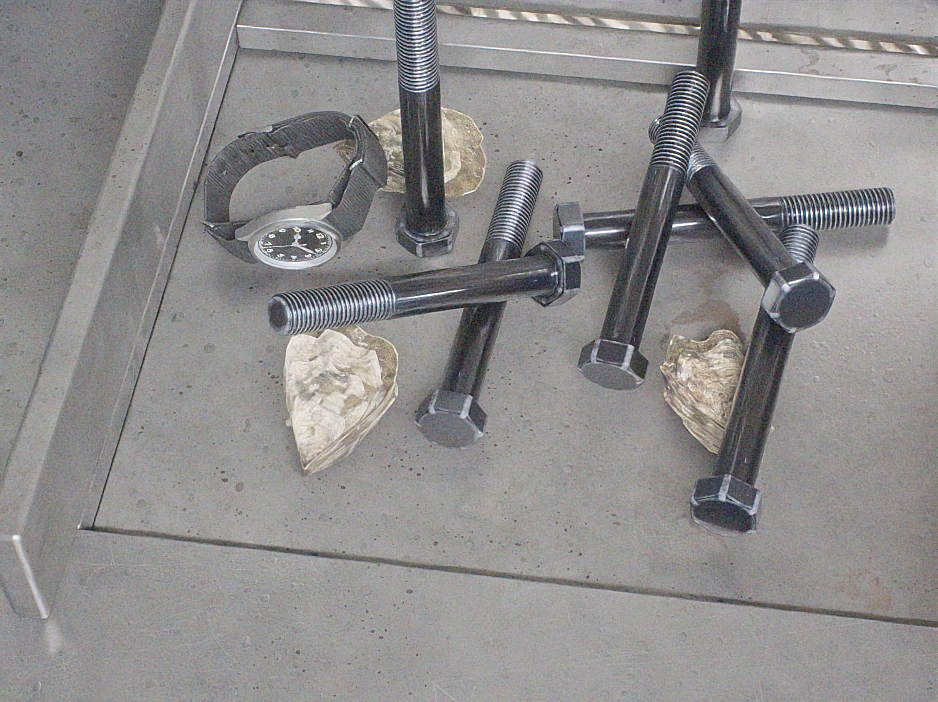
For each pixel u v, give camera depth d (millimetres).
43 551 691
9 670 697
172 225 820
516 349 797
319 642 701
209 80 854
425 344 799
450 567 737
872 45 869
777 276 741
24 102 863
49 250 812
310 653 698
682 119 813
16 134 852
